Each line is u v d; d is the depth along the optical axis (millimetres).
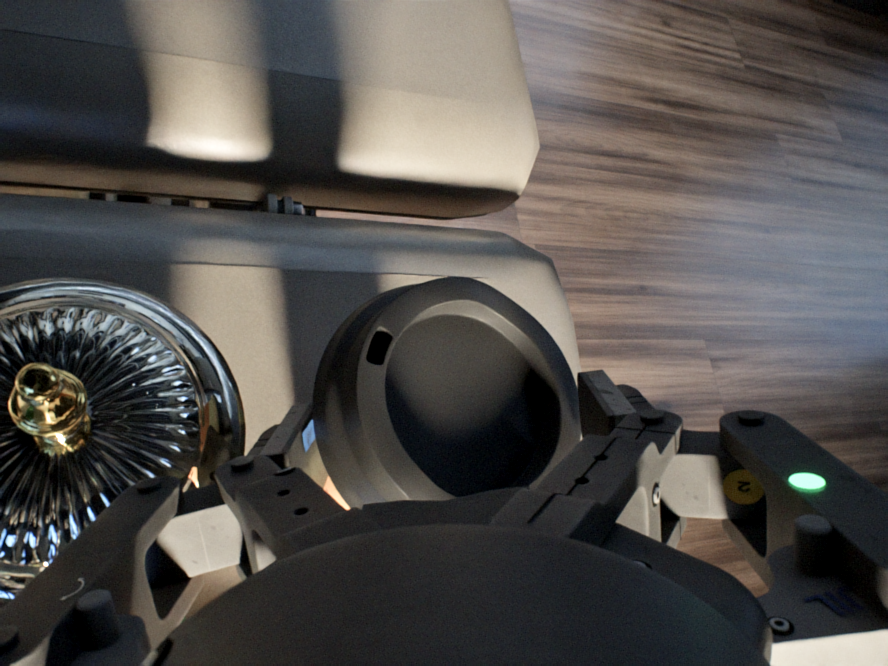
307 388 282
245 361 276
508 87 399
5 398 143
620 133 1376
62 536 141
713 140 1489
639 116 1419
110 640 100
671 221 1338
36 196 289
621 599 52
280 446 153
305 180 355
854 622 84
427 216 426
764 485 115
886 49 1996
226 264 290
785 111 1648
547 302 351
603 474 107
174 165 327
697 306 1279
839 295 1463
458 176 381
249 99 329
